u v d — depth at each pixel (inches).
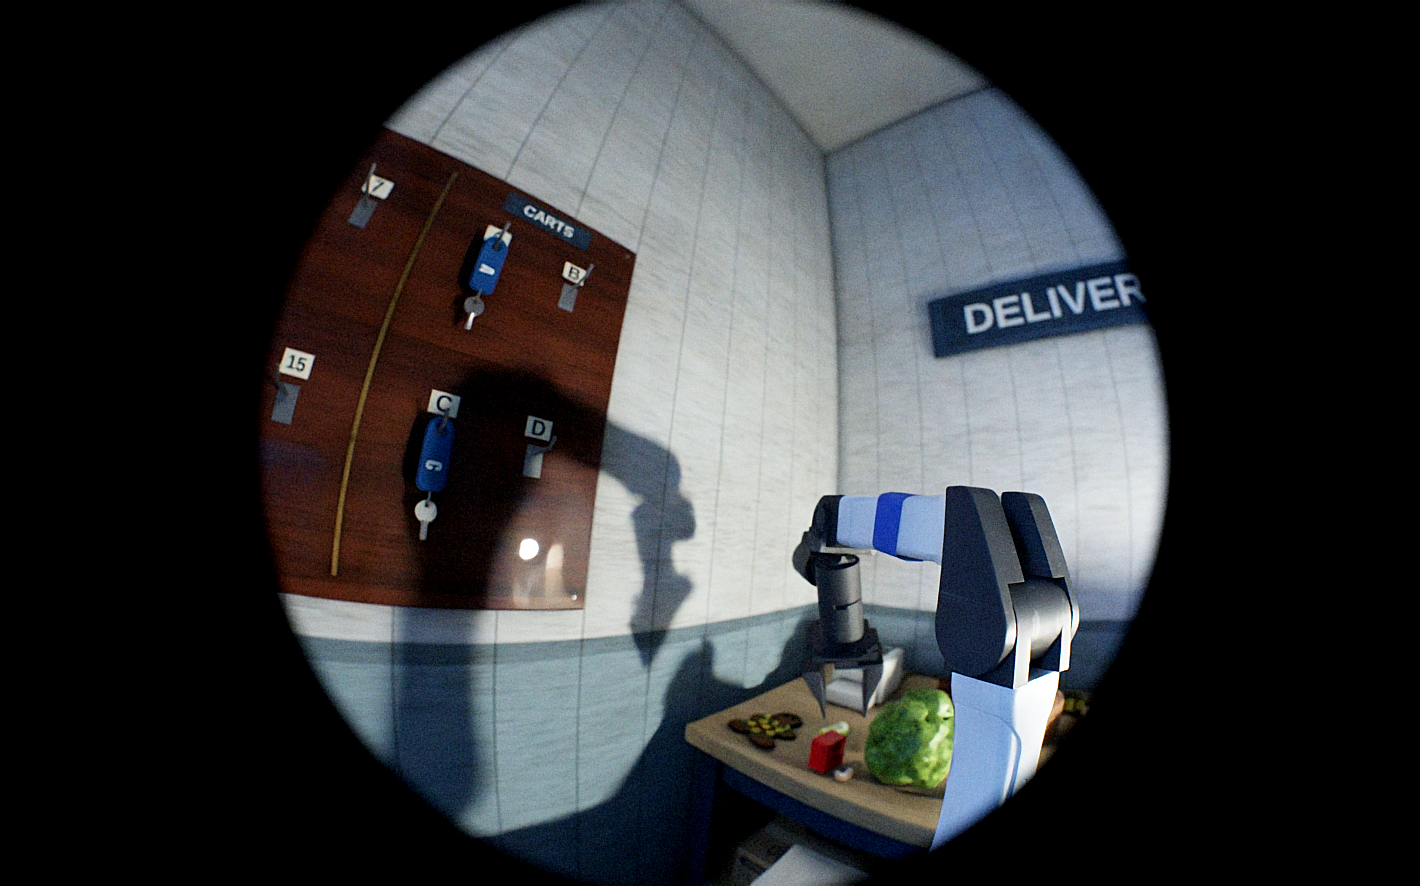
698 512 28.55
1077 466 27.10
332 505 11.84
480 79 16.93
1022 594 7.29
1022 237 33.21
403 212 14.12
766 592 33.75
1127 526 22.62
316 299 11.40
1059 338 29.74
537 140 20.39
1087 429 26.84
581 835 17.77
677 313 28.72
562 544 19.80
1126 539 22.47
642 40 27.90
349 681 11.44
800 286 43.77
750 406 34.25
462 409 16.55
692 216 30.95
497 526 17.34
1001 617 6.84
